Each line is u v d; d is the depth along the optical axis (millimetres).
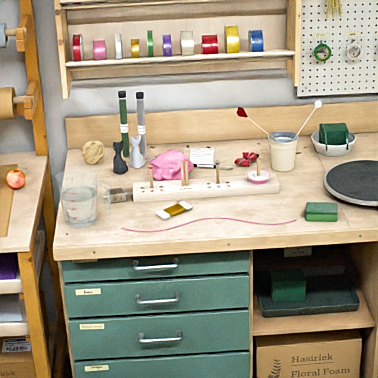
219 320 2734
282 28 2995
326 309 2851
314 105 3117
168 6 2938
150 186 2780
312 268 3059
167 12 2947
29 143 3141
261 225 2604
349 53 2985
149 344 2758
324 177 2781
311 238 2562
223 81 3085
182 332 2745
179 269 2644
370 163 2857
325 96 3133
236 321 2739
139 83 3069
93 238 2568
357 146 3076
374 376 2878
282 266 3134
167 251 2551
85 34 2962
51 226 3218
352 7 2958
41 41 2981
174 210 2673
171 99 3102
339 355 2935
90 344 2745
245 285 2683
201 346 2773
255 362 2965
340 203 2708
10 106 2802
